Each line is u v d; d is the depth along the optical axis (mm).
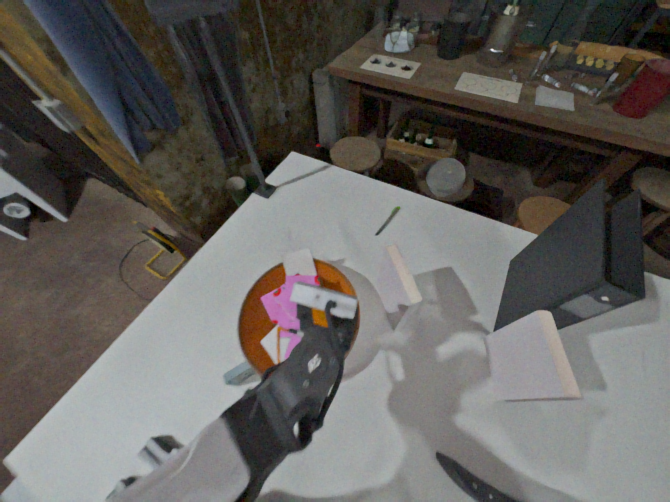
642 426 474
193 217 1374
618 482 433
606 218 455
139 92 858
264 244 724
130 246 1651
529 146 2135
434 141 1964
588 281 348
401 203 800
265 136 1635
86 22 681
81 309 1418
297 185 855
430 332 578
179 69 1033
